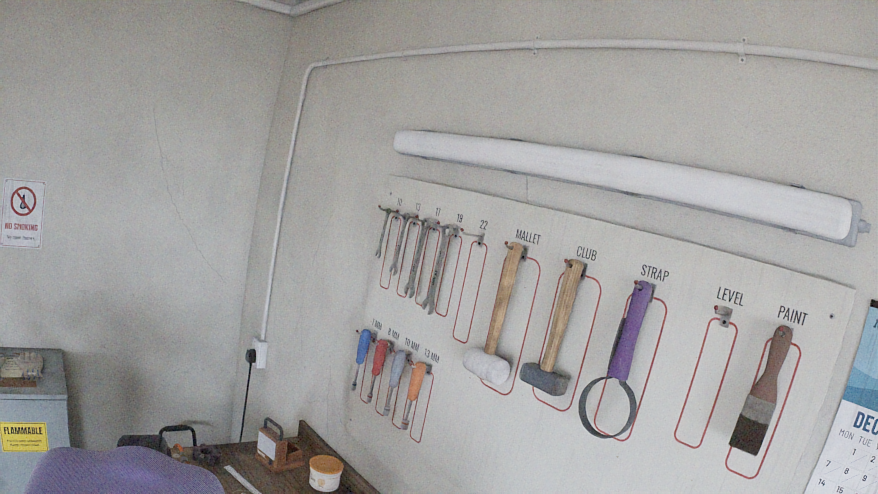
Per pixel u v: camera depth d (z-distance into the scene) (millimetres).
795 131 797
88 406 2091
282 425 2155
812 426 721
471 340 1327
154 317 2238
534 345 1183
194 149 2190
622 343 962
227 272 2427
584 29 1149
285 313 2155
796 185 762
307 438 1946
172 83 2048
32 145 1719
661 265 966
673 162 987
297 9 2208
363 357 1601
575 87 1168
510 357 1232
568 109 1182
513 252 1183
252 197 2422
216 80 2171
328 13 2064
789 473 739
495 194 1339
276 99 2367
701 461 870
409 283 1442
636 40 1025
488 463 1260
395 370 1466
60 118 1772
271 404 2238
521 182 1278
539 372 1090
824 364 718
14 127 1647
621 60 1077
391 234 1589
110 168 1968
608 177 1021
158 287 2224
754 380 811
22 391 1529
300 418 2036
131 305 2156
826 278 752
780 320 785
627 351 954
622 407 1008
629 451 986
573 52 1172
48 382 1661
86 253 1976
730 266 862
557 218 1154
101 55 1814
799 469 752
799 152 793
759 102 849
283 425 2148
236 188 2361
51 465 665
